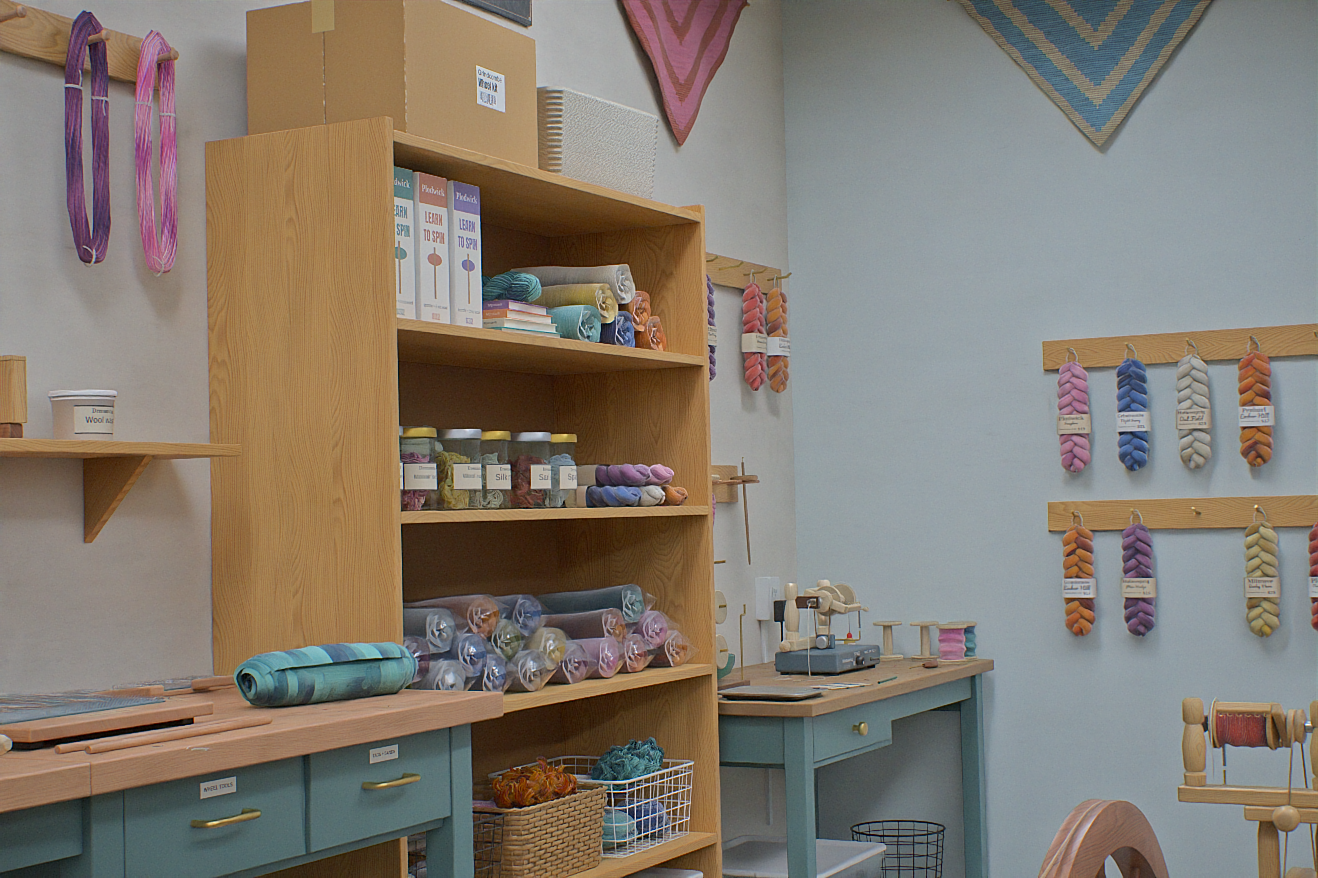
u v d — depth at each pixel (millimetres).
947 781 5480
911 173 5566
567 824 3818
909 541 5547
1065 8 5338
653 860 4039
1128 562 5189
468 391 4206
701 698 4324
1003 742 5406
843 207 5662
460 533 4158
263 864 2656
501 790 3795
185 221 3449
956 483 5485
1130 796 5238
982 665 5301
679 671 4173
